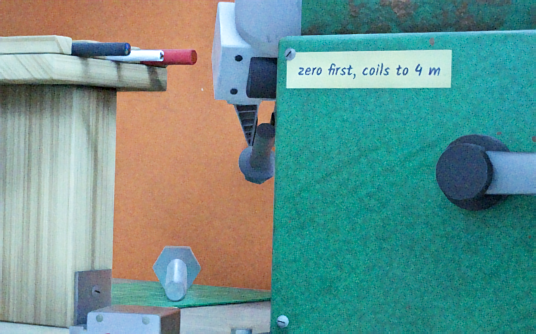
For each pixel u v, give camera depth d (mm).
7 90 1032
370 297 857
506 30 842
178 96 1434
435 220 836
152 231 1448
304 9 911
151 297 1223
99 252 1030
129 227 1462
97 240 1028
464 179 796
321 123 875
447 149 802
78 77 980
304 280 880
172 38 1439
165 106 1442
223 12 1113
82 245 1013
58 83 1001
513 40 814
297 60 883
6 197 1032
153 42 1450
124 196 1466
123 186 1467
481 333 821
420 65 842
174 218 1435
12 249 1028
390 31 880
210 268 1413
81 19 1496
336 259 869
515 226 812
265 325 1059
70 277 1003
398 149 849
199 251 1419
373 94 857
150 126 1451
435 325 836
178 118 1434
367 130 859
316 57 877
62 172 1006
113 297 1214
